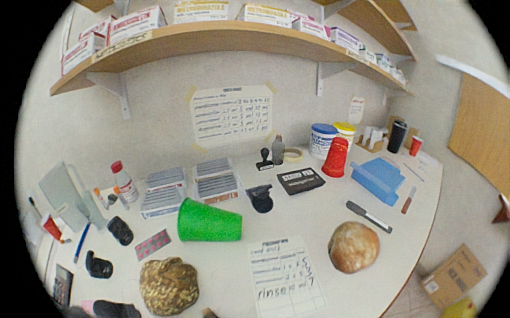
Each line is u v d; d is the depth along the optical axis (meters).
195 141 0.427
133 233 0.210
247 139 0.506
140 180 0.369
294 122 0.556
